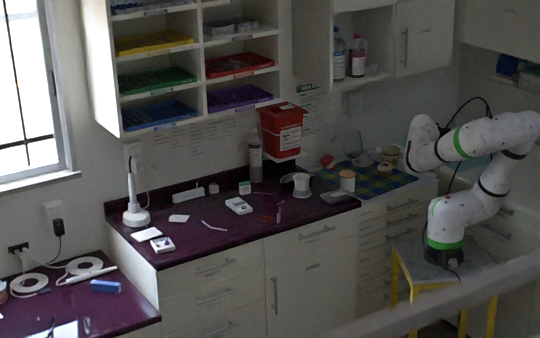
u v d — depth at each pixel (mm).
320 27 3274
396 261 3292
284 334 3326
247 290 3143
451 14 3519
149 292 2988
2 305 2918
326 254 3308
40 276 3095
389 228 3509
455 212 3004
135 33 3079
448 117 4149
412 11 3395
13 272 3135
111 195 3255
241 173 3521
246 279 3123
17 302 2933
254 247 3093
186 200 3340
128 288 3000
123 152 3222
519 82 3592
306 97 3620
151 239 3030
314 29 3314
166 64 3191
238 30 3051
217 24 3041
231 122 3450
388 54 3449
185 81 2954
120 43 2955
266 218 3158
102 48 2818
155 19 3105
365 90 3793
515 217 3420
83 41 2977
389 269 3543
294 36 3454
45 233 3154
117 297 2944
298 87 3579
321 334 3442
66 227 3146
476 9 3467
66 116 3047
